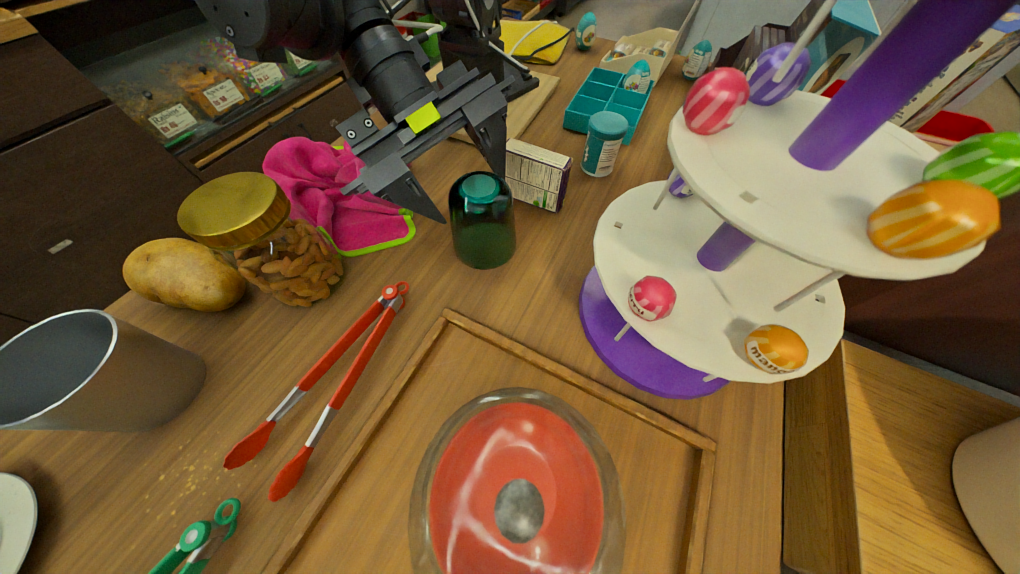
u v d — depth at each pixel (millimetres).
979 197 104
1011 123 2184
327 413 252
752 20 1602
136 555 219
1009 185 126
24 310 899
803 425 287
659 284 194
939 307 248
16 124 776
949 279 229
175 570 215
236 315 320
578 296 340
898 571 200
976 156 128
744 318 214
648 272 233
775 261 241
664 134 508
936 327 261
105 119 897
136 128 958
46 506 233
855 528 213
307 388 271
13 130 775
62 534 225
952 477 228
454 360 293
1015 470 189
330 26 223
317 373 274
